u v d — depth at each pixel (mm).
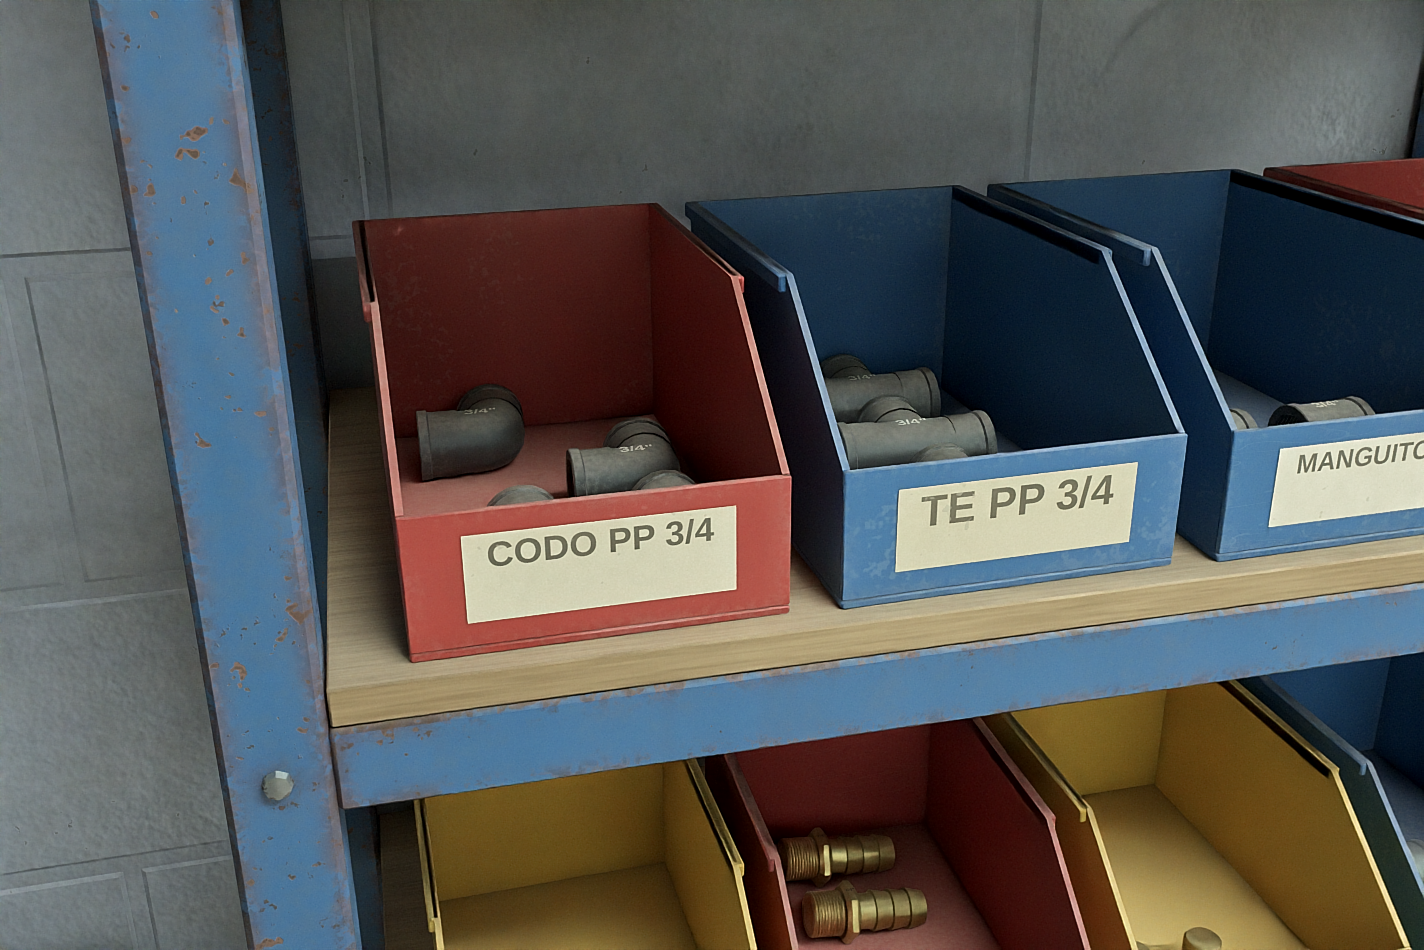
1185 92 911
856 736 889
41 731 883
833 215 758
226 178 439
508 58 803
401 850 911
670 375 724
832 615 565
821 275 769
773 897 719
